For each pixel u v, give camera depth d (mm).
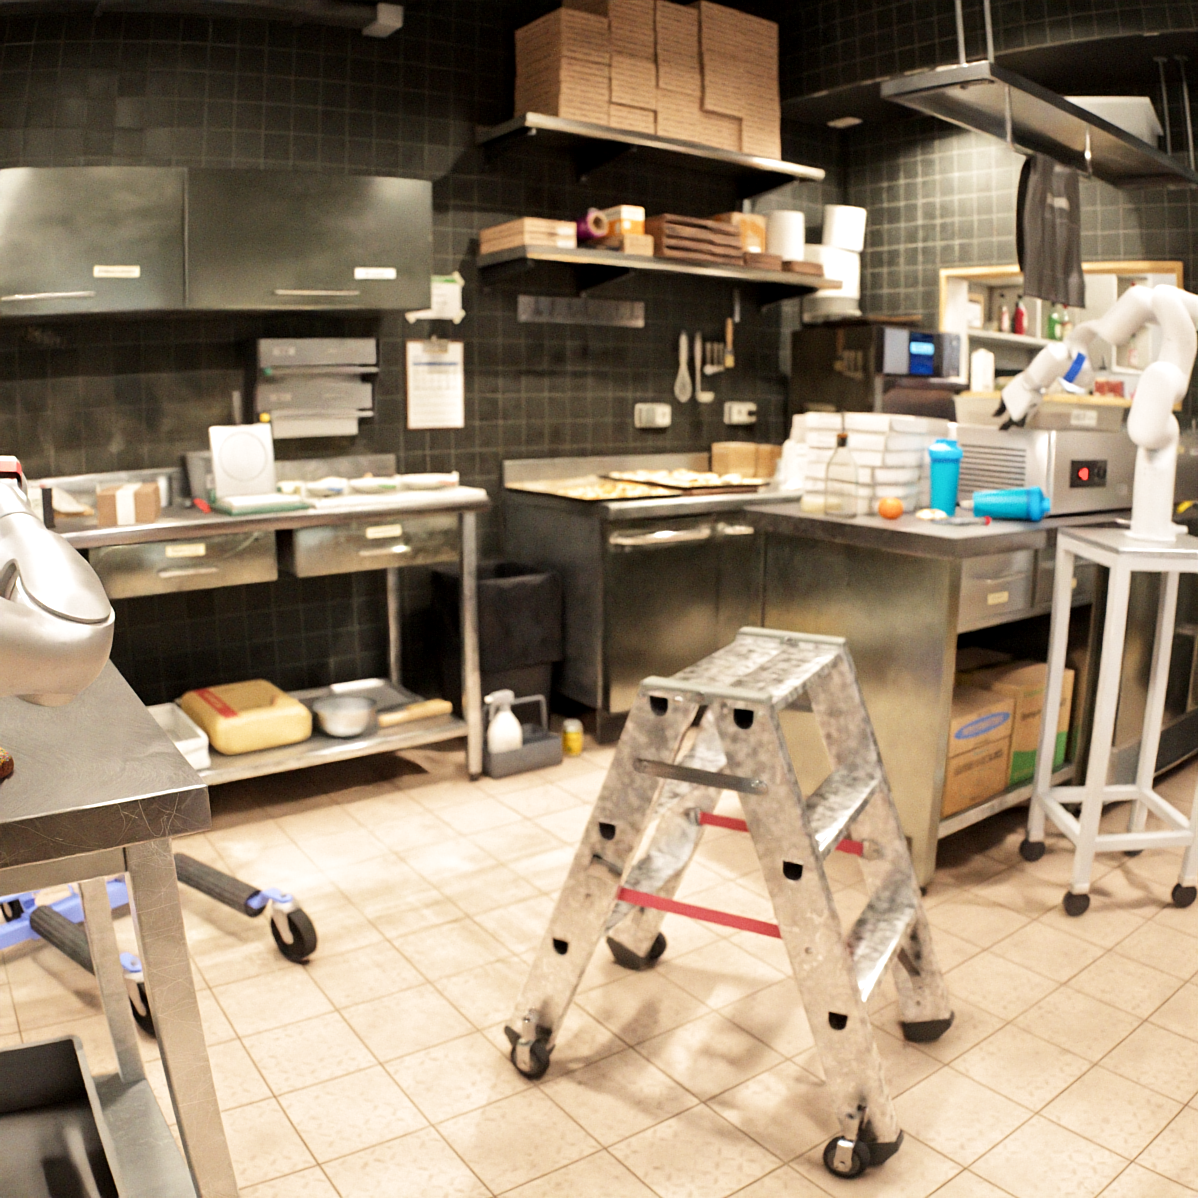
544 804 3074
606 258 3523
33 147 2668
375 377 3360
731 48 3651
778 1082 1758
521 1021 1762
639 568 3431
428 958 2195
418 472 3656
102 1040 1806
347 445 3482
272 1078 1745
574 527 3508
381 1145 1582
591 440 4059
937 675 2324
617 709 3483
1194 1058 1689
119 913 2322
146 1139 1278
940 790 2392
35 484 2880
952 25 3348
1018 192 2371
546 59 3323
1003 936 2235
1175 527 2230
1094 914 2302
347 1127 1623
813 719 2683
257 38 2993
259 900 2186
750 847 2765
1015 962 2119
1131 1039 1786
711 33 3583
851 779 1800
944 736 2359
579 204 3827
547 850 2758
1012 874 2545
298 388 3241
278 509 2684
